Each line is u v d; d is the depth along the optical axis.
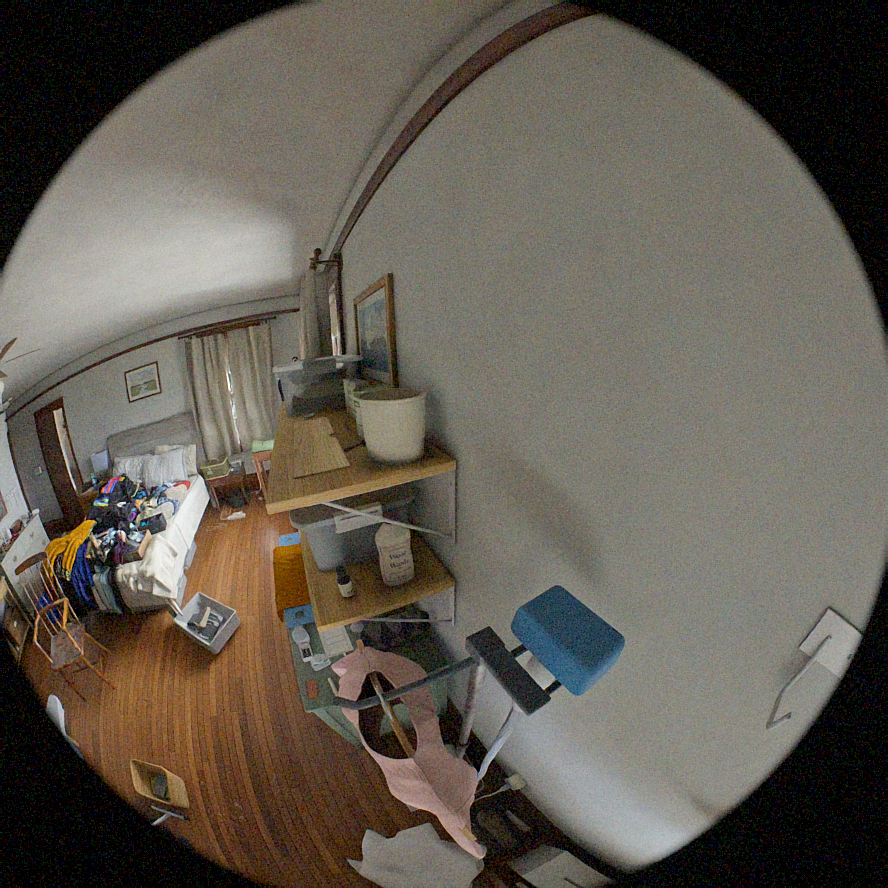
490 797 0.651
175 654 1.189
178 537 1.833
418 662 0.854
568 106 0.137
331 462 0.578
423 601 1.050
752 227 0.069
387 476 0.521
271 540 2.679
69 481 1.800
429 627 1.067
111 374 2.113
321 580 0.698
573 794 0.301
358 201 0.790
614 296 0.222
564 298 0.278
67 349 1.150
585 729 0.311
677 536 0.206
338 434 0.766
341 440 0.718
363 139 0.575
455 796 0.175
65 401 1.648
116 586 1.054
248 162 0.516
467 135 0.294
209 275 1.562
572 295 0.267
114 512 1.454
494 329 0.401
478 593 0.612
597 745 0.277
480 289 0.404
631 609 0.257
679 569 0.202
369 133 0.544
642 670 0.231
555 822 0.336
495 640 0.275
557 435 0.339
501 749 0.659
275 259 1.707
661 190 0.126
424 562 0.773
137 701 0.635
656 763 0.151
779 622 0.083
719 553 0.162
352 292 1.129
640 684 0.229
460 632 0.764
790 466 0.097
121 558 1.175
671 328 0.180
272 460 0.608
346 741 0.975
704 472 0.177
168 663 1.087
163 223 0.613
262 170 0.602
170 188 0.419
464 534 0.620
